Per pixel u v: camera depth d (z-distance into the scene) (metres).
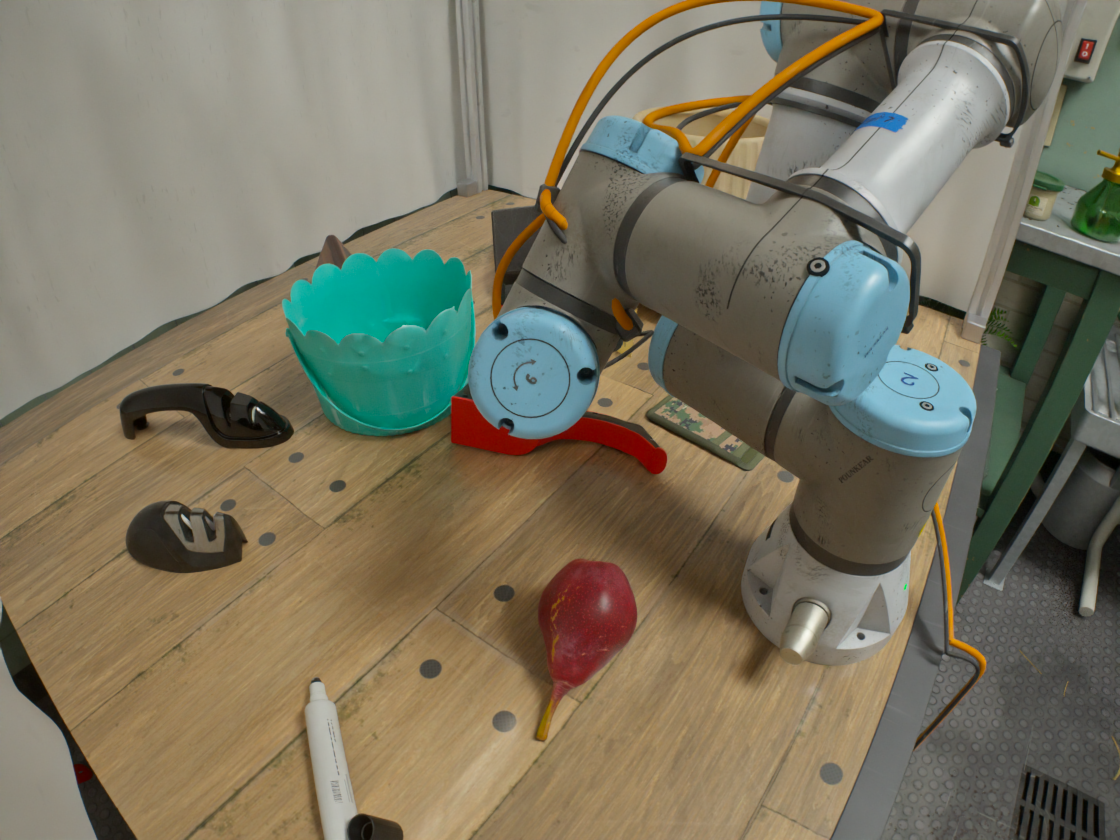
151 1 0.633
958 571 0.484
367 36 0.918
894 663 0.418
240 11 0.739
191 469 0.594
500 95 1.125
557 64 1.004
